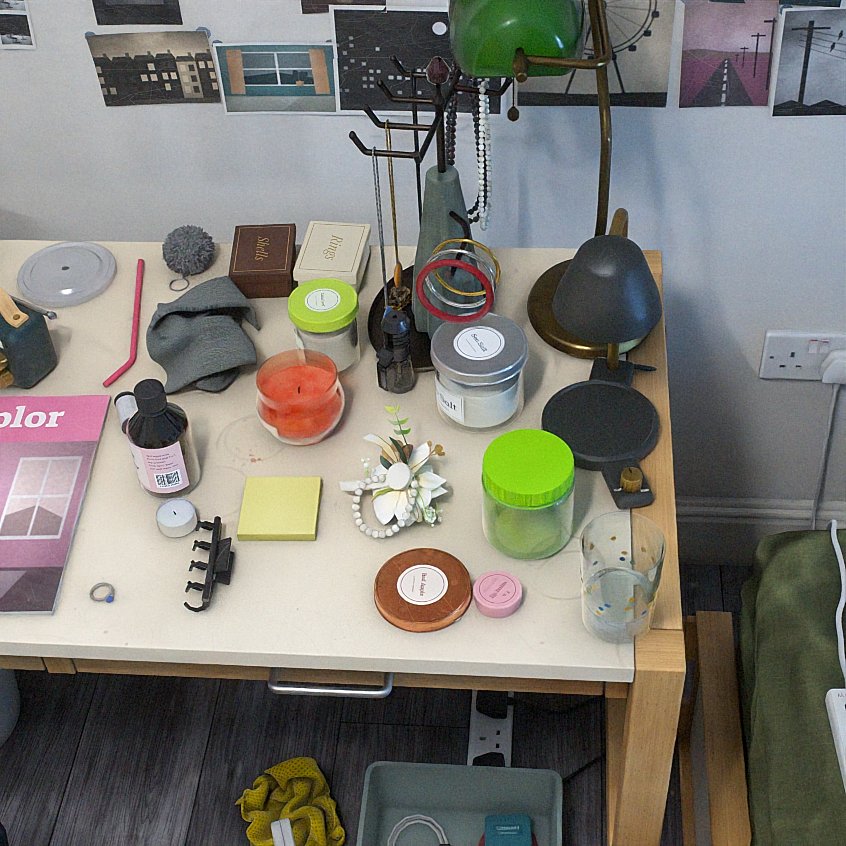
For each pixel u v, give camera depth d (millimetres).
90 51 1708
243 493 1412
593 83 1680
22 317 1493
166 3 1653
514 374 1407
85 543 1375
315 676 1352
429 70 1687
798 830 1368
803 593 1551
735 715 1723
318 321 1462
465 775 1917
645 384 1497
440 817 1971
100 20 1675
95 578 1343
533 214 1828
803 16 1595
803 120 1695
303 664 1280
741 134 1716
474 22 1267
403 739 2068
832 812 1362
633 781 1374
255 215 1868
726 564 2266
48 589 1327
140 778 2042
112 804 2014
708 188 1776
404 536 1362
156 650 1284
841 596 1533
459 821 1965
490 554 1341
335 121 1752
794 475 2132
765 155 1734
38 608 1312
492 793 1939
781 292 1884
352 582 1325
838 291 1875
